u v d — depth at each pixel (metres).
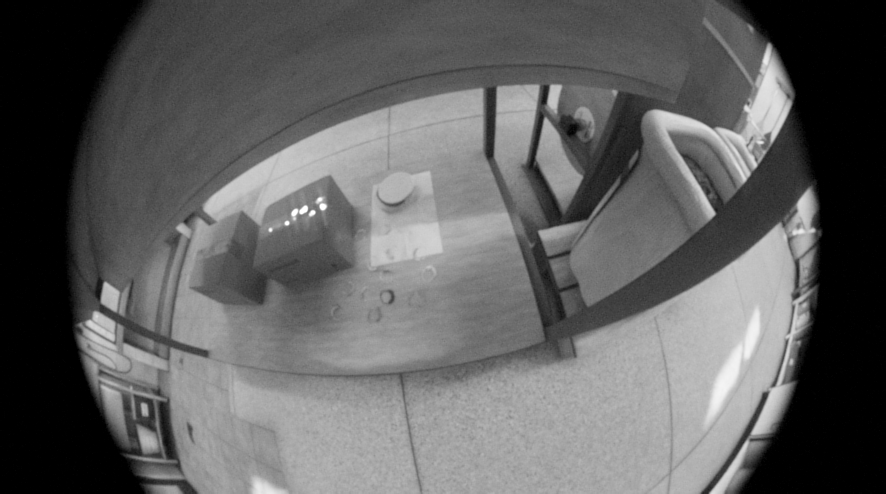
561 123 0.560
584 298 0.490
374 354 0.491
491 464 0.462
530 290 0.515
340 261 0.564
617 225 0.333
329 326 0.534
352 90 0.071
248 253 0.556
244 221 0.547
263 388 0.621
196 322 0.794
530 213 0.843
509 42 0.063
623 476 0.307
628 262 0.310
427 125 1.195
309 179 1.144
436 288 0.551
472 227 0.616
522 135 1.065
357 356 0.491
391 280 0.575
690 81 0.196
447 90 0.080
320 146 1.294
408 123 1.234
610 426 0.433
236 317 0.574
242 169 0.083
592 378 0.533
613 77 0.071
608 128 0.375
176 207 0.076
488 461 0.469
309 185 0.569
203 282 0.428
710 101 0.211
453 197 0.672
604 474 0.343
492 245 0.584
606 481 0.323
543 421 0.504
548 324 0.483
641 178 0.254
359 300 0.560
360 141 1.224
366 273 0.594
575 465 0.399
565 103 0.606
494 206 0.639
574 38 0.058
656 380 0.451
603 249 0.385
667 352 0.483
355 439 0.534
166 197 0.065
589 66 0.069
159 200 0.063
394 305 0.543
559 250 0.620
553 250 0.623
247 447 0.463
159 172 0.050
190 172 0.066
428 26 0.056
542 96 0.622
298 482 0.420
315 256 0.512
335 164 1.160
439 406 0.577
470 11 0.052
